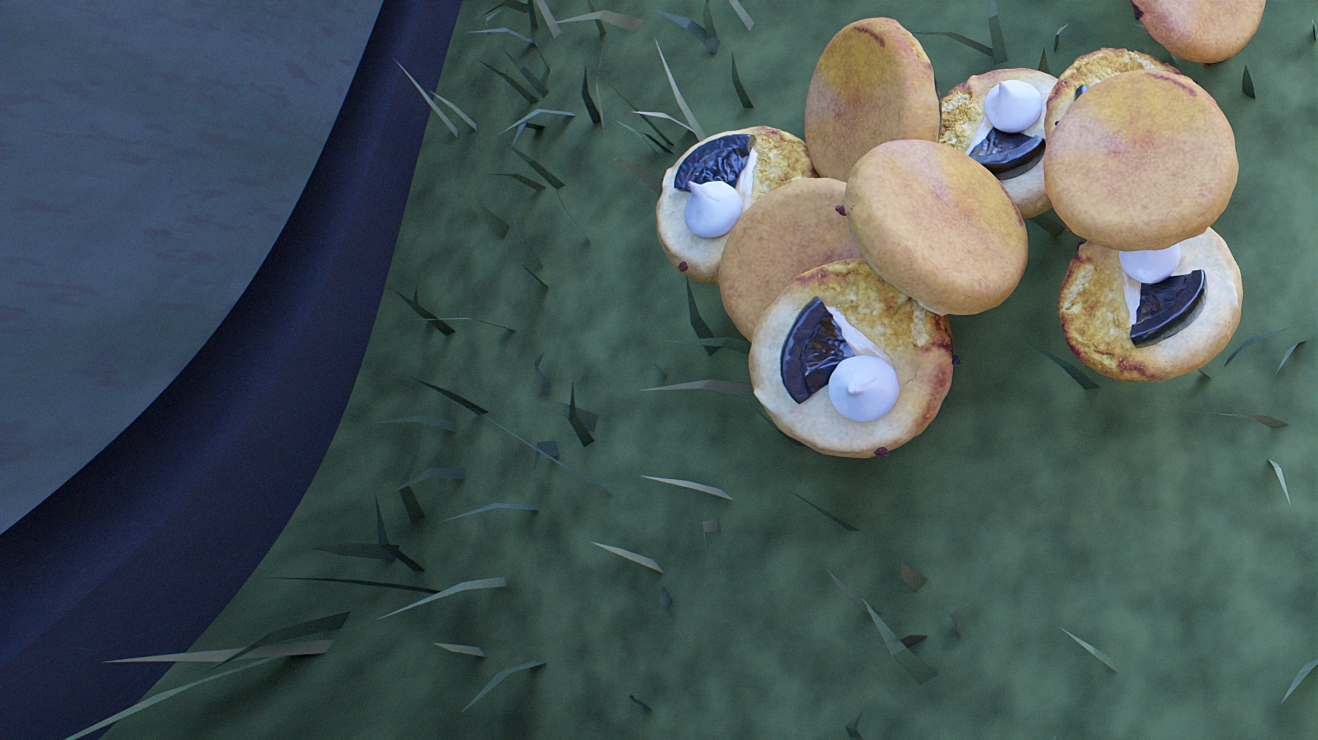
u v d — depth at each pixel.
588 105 0.528
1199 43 0.462
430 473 0.427
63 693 0.406
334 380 0.464
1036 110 0.449
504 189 0.478
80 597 0.407
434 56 0.557
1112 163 0.394
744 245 0.400
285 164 0.464
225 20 0.463
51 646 0.404
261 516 0.437
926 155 0.404
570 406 0.438
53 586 0.410
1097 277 0.423
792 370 0.380
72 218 0.417
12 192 0.411
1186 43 0.460
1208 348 0.413
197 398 0.442
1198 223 0.389
